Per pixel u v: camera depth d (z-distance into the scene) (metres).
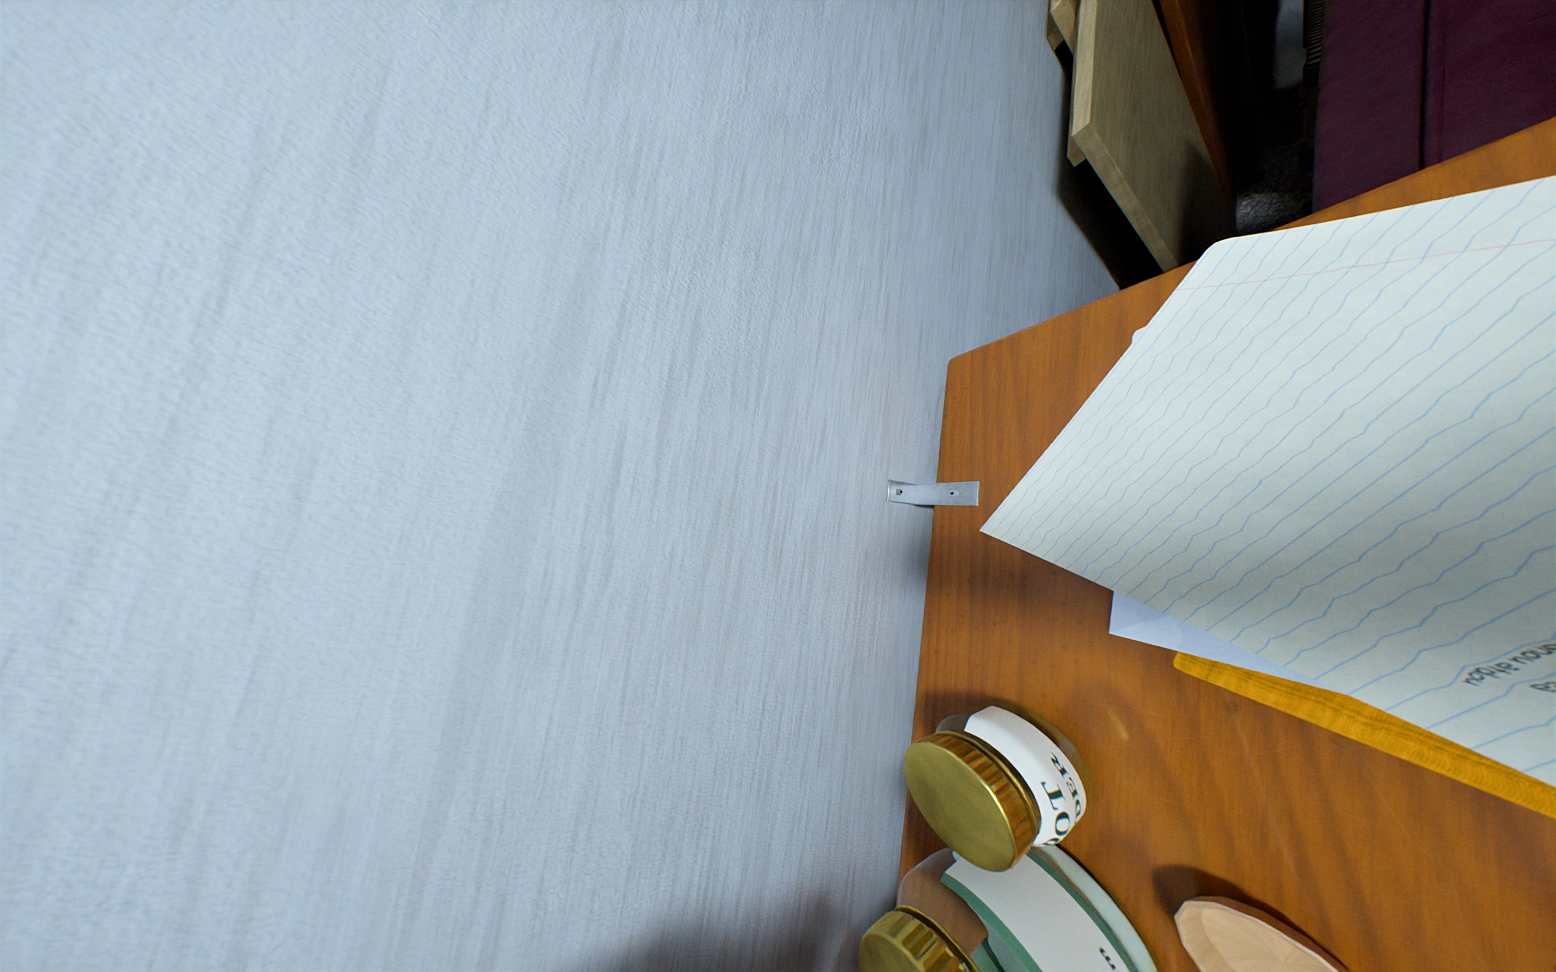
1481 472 0.097
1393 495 0.107
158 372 0.092
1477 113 0.196
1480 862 0.091
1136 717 0.148
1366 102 0.229
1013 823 0.124
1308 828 0.111
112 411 0.088
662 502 0.165
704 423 0.177
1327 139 0.242
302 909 0.105
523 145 0.136
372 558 0.113
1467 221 0.105
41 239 0.083
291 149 0.104
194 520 0.095
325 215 0.108
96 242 0.087
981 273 0.334
